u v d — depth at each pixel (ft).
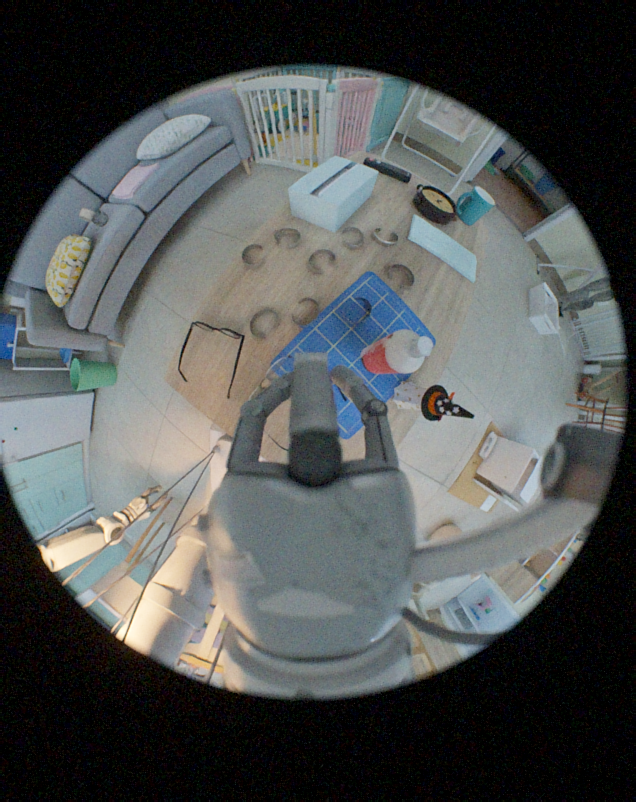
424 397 0.664
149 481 2.636
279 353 0.950
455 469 2.456
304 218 0.891
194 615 0.336
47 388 1.304
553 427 2.324
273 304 0.944
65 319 1.167
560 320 2.134
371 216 0.890
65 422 1.737
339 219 0.811
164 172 1.003
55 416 1.461
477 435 2.413
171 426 2.538
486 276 2.236
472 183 2.000
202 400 0.983
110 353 2.516
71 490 1.930
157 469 2.606
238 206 2.299
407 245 0.897
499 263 2.189
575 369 2.170
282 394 0.347
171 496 2.632
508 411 2.367
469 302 0.903
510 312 2.253
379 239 0.863
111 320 1.884
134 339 2.481
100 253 1.089
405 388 0.875
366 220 0.894
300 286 0.934
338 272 0.924
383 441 0.236
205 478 2.570
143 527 2.766
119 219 1.029
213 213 2.314
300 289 0.935
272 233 0.917
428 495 2.492
